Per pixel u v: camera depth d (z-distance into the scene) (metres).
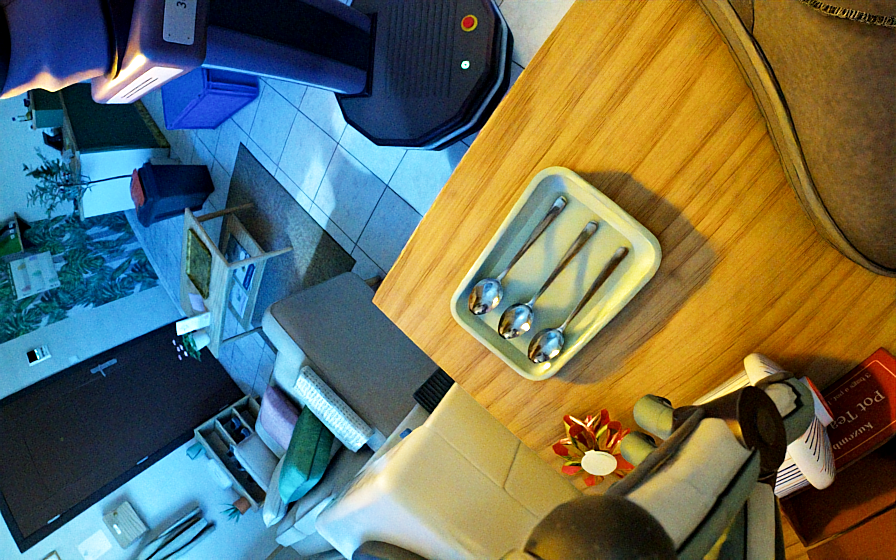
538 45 0.887
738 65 0.137
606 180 0.200
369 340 1.077
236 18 0.480
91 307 2.090
